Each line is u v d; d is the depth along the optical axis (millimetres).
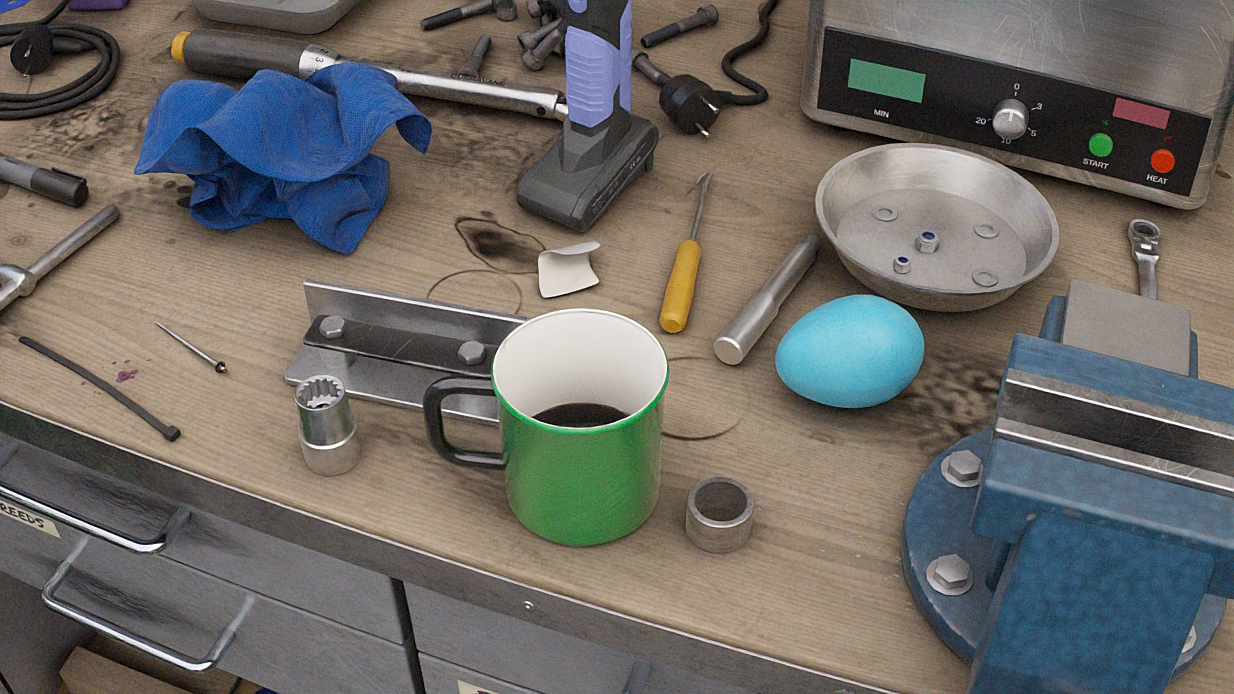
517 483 608
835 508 640
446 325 698
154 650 842
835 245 738
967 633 564
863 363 652
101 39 1001
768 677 590
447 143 876
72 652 1288
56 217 818
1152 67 756
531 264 780
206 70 936
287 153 747
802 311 750
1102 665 466
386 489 647
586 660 714
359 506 639
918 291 717
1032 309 753
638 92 926
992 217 801
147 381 703
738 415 688
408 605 746
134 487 780
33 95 925
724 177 848
